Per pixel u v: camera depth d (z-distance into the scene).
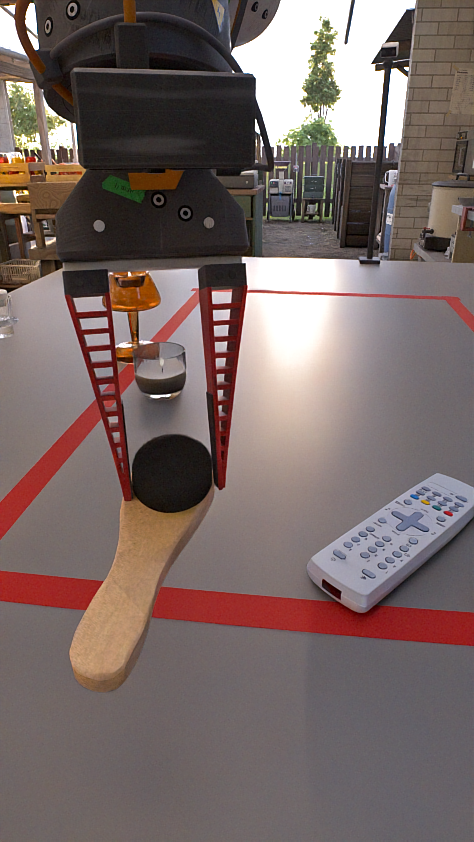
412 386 0.736
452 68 3.687
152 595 0.261
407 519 0.432
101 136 0.183
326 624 0.364
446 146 3.918
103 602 0.254
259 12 0.371
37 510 0.483
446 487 0.474
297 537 0.448
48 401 0.697
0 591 0.392
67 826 0.251
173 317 1.051
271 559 0.424
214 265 0.284
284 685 0.322
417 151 3.959
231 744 0.289
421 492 0.466
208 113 0.188
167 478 0.299
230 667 0.333
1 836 0.246
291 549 0.434
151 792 0.266
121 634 0.243
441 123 3.854
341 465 0.551
